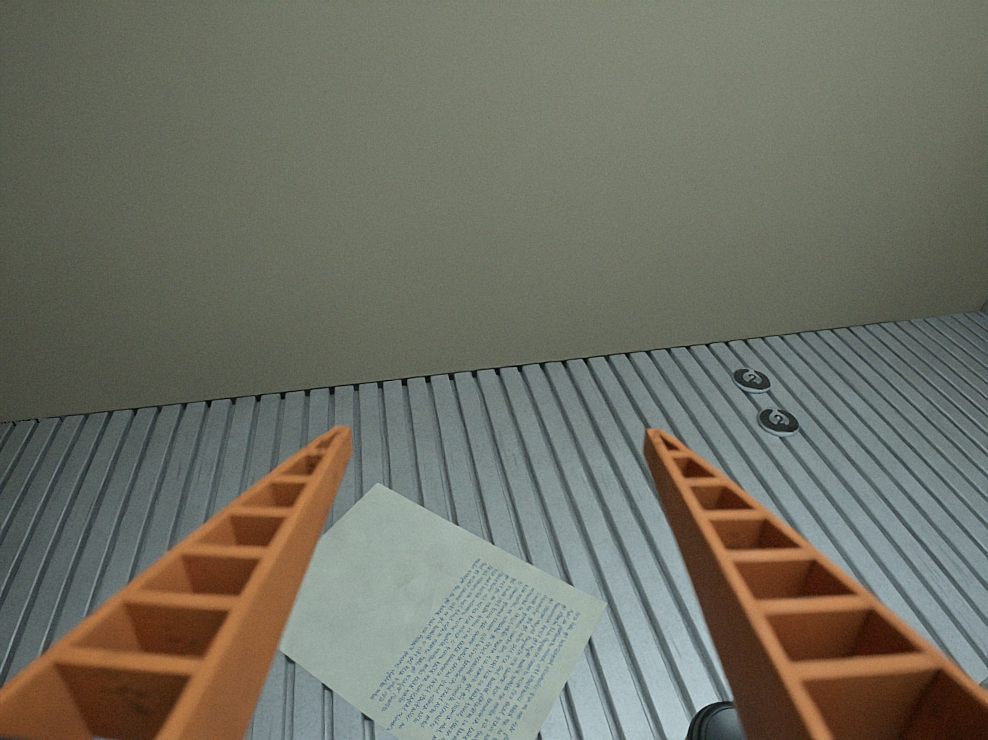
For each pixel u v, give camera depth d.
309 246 0.691
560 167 0.694
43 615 0.530
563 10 0.588
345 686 0.494
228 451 0.719
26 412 0.745
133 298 0.682
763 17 0.628
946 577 0.577
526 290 0.791
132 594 0.101
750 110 0.695
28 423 0.747
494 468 0.706
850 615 0.099
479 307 0.793
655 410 0.793
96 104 0.549
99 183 0.595
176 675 0.085
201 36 0.535
